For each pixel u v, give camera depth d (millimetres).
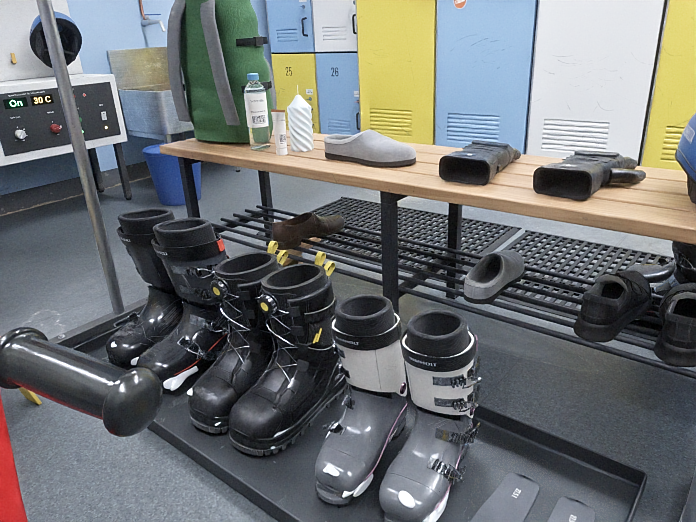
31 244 2286
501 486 972
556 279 1742
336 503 948
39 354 315
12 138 2324
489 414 1123
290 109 1535
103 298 1777
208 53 1578
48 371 306
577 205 1015
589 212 978
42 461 1100
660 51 2126
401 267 1504
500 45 2512
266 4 3529
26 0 2518
